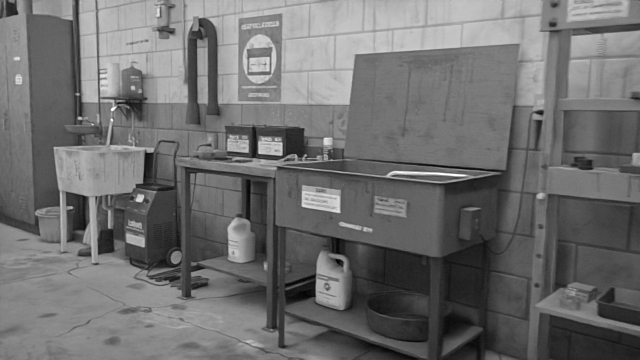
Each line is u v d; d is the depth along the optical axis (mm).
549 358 2404
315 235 3537
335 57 3324
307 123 3505
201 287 3745
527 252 2673
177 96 4345
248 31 3774
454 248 2250
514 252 2714
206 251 4263
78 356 2672
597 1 2027
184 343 2841
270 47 3654
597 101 2092
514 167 2681
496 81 2591
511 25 2638
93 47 5091
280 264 2766
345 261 2793
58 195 5259
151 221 4057
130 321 3122
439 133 2760
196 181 4276
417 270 3073
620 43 2353
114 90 4710
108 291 3627
